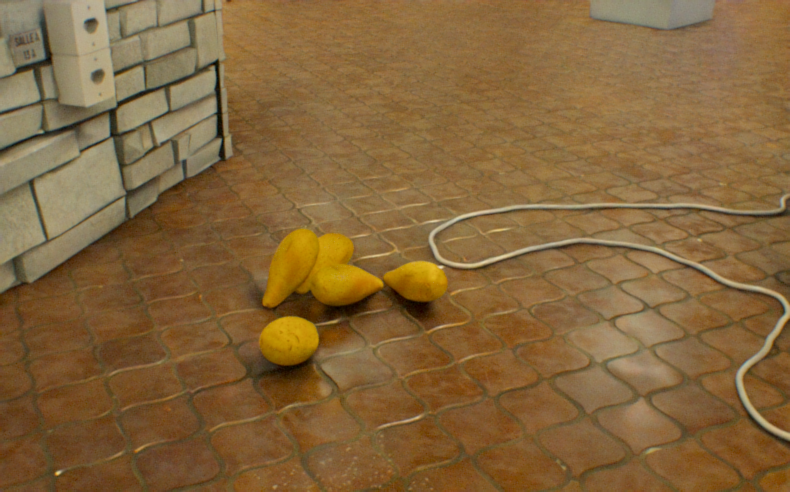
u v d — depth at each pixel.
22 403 0.986
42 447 0.916
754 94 2.323
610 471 0.892
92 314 1.178
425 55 2.712
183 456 0.904
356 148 1.851
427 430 0.951
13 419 0.958
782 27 3.251
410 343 1.119
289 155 1.803
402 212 1.528
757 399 1.015
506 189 1.640
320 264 1.240
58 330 1.136
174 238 1.410
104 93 1.269
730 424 0.971
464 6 3.591
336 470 0.887
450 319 1.178
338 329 1.149
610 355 1.100
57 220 1.283
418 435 0.942
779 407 1.002
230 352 1.093
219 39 1.661
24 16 1.177
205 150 1.691
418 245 1.399
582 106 2.188
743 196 1.622
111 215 1.414
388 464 0.897
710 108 2.187
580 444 0.932
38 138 1.244
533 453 0.917
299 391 1.016
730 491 0.868
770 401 1.011
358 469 0.889
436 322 1.170
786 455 0.920
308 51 2.741
